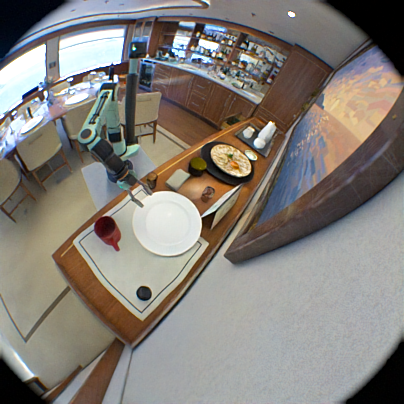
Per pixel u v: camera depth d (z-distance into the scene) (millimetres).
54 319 715
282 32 672
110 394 101
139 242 523
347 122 146
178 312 359
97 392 92
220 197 749
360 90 102
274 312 112
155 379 123
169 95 2613
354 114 124
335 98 267
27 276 768
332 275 82
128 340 341
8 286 551
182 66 2047
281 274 151
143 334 353
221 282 300
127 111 570
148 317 422
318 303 75
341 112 186
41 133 763
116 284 445
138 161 932
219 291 270
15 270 704
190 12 919
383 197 58
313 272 106
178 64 2103
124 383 145
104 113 316
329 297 69
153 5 595
